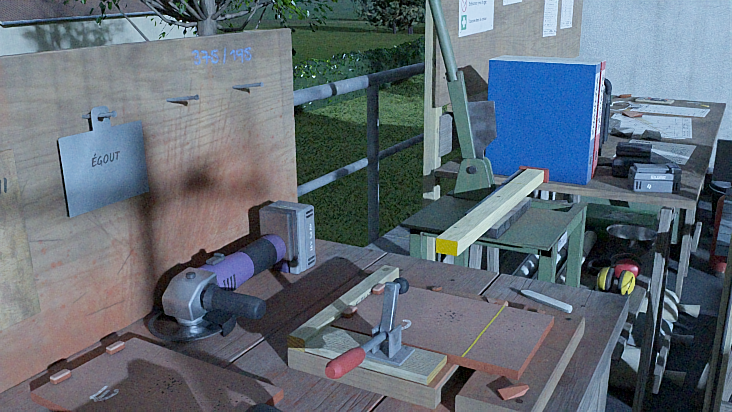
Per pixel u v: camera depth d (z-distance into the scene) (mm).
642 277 2587
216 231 1223
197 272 1061
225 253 1253
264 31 1265
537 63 1823
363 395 884
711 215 4279
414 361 882
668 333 2699
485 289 1200
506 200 1425
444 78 1964
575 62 1792
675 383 2415
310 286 1210
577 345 997
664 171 1778
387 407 858
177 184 1121
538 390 837
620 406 2330
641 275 2605
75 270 966
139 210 1057
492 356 890
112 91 980
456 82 1551
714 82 4499
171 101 1072
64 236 942
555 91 1820
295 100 1917
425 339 935
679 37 4528
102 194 944
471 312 1012
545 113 1848
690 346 2649
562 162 1861
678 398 2369
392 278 1142
